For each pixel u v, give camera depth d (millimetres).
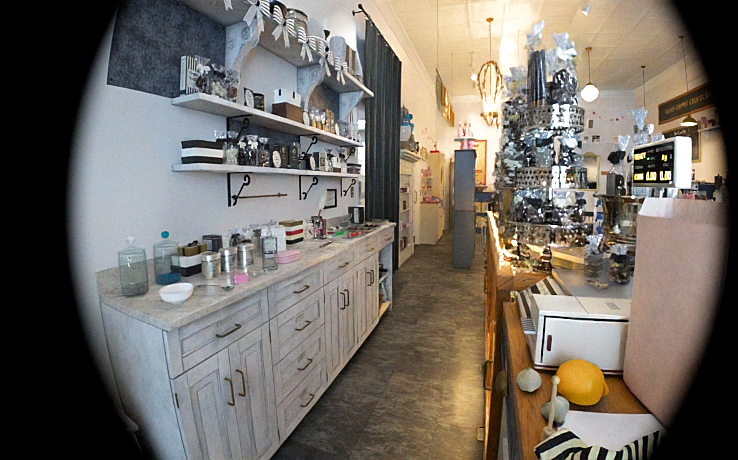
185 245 1364
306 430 1625
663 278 437
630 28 4283
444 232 8718
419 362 2341
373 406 1848
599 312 570
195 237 1483
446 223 9254
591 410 480
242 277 1231
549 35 4892
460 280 4370
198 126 1478
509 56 5876
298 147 2158
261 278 1308
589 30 4558
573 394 483
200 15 1418
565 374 503
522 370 618
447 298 3679
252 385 1230
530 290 929
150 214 1240
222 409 1061
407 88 5659
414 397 1935
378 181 3831
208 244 1475
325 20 2421
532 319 677
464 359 2374
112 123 1046
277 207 2135
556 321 582
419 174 6907
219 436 1035
